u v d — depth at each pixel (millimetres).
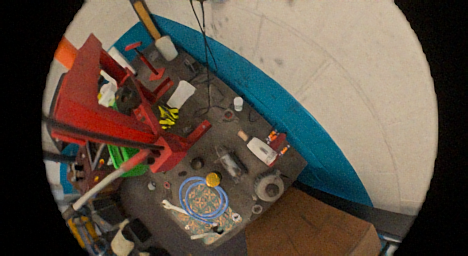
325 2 96
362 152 265
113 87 556
